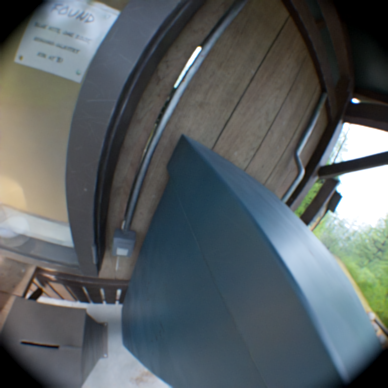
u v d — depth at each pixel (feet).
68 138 0.274
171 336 0.273
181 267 0.358
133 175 0.737
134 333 0.690
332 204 3.026
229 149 0.877
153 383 0.965
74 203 0.395
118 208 0.820
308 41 0.393
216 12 0.281
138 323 0.634
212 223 0.242
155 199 0.896
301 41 0.422
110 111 0.293
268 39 0.421
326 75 0.603
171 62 0.440
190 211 0.333
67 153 0.296
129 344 0.820
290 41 0.428
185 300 0.286
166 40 0.278
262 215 0.209
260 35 0.400
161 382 1.037
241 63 0.522
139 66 0.277
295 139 1.073
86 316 0.649
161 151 0.720
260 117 0.799
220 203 0.238
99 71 0.207
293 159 1.250
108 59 0.196
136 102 0.469
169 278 0.406
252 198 0.276
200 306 0.233
